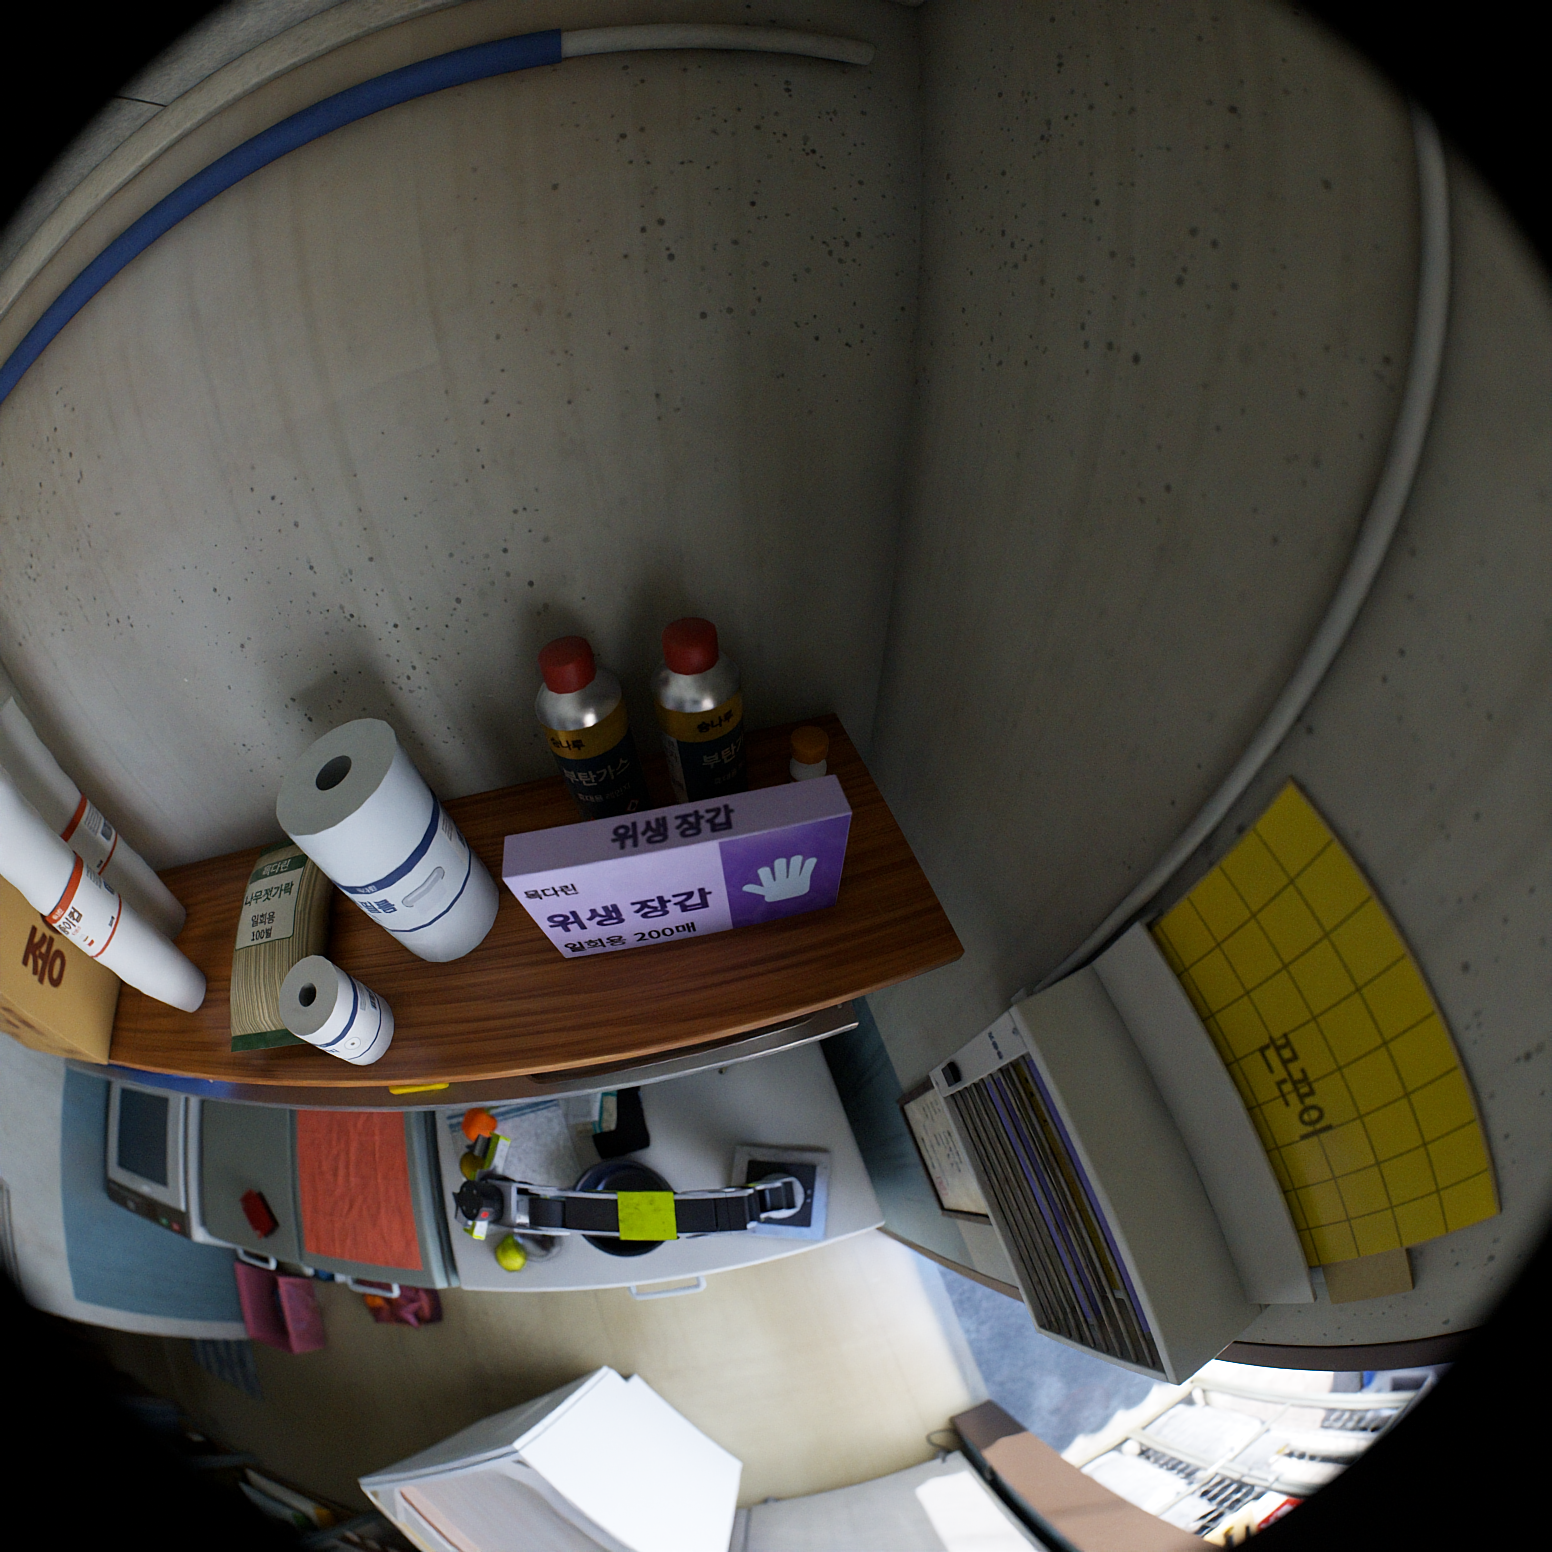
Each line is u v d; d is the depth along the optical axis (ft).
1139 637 0.767
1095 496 0.767
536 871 1.028
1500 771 0.177
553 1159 2.924
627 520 1.263
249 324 0.541
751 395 1.118
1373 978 0.346
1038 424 0.833
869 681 1.910
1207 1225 0.490
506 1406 2.312
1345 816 0.422
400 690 1.367
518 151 0.538
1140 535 0.700
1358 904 0.389
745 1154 2.995
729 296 0.928
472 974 1.271
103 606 0.708
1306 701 0.458
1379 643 0.340
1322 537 0.385
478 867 1.352
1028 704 1.126
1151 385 0.558
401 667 1.320
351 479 0.928
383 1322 2.587
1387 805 0.353
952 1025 1.840
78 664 0.731
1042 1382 2.469
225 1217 1.699
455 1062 1.090
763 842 1.122
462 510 1.098
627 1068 1.534
